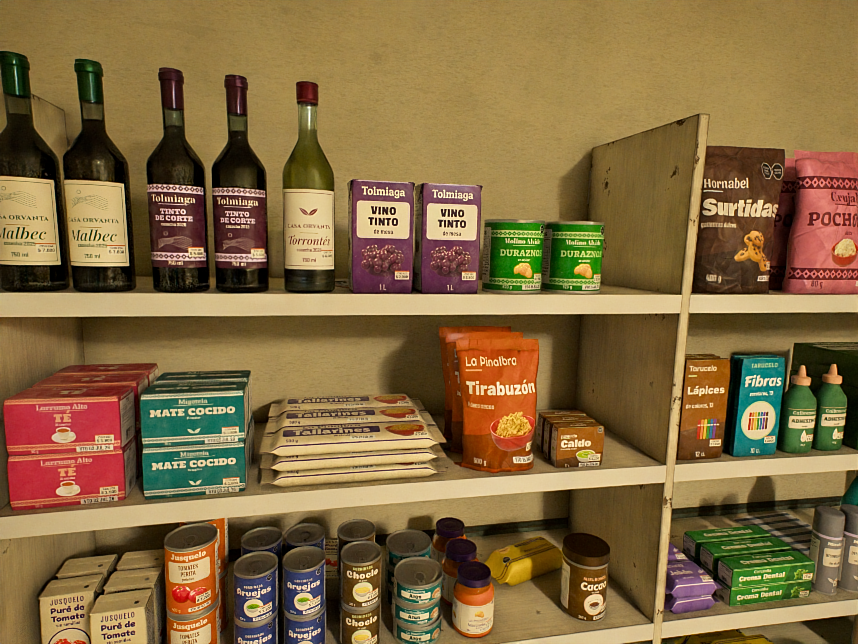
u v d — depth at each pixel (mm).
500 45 1130
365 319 1155
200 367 1098
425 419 994
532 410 921
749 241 955
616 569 1127
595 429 944
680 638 1437
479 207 843
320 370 1151
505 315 1222
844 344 1195
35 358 866
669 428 956
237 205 767
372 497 857
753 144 1290
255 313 777
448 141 1136
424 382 1204
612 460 984
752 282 968
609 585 1118
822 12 1275
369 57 1079
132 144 1014
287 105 1060
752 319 1363
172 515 795
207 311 763
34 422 754
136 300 742
